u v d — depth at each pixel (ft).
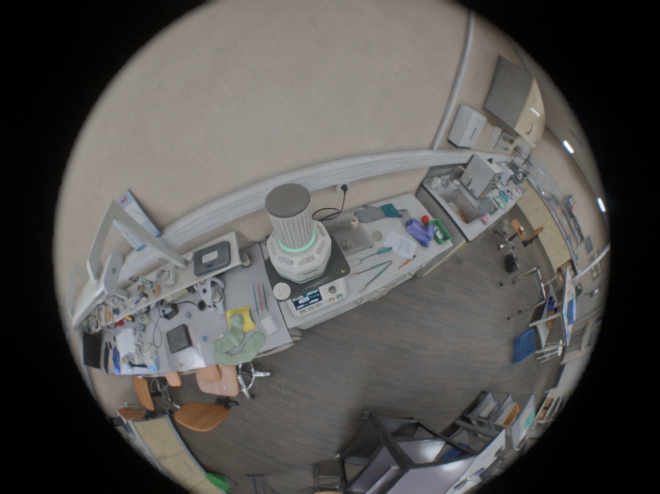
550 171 4.581
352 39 0.893
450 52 0.921
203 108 1.051
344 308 4.190
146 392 1.834
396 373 4.432
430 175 4.048
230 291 2.929
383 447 1.818
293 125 1.800
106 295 0.514
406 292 5.759
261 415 3.555
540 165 5.481
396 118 2.194
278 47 0.813
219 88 0.960
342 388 4.230
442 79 1.509
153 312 2.468
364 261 3.339
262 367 4.420
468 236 3.414
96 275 0.444
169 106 0.754
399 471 0.948
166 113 0.793
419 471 0.748
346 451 2.668
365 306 5.520
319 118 1.846
